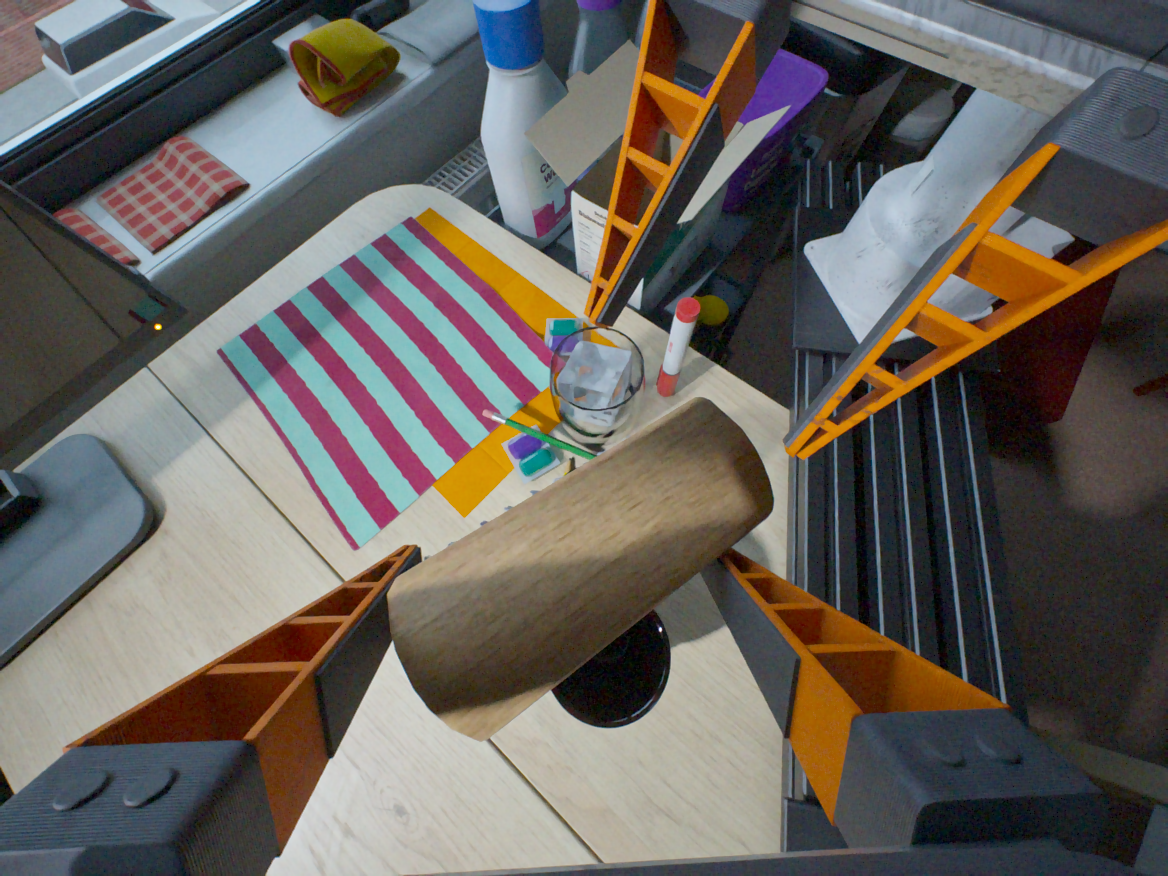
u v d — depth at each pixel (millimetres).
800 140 607
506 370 452
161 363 481
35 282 288
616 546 100
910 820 51
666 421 111
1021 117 249
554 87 434
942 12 77
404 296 494
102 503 411
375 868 313
